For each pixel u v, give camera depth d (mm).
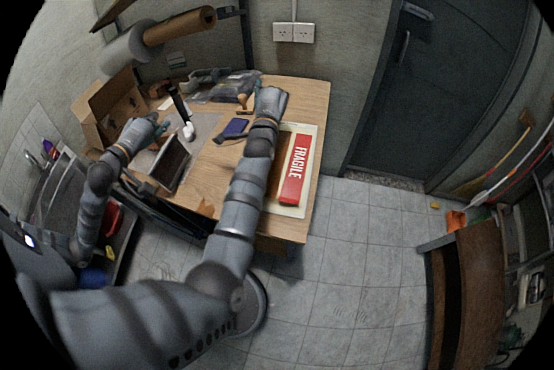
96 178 163
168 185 362
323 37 560
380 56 551
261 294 692
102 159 192
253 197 253
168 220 658
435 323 495
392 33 451
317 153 463
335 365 539
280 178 410
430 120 795
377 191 1258
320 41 578
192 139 483
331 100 811
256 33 594
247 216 233
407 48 542
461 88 548
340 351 604
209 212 363
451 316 481
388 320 693
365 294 827
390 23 420
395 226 1083
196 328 88
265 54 677
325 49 603
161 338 54
